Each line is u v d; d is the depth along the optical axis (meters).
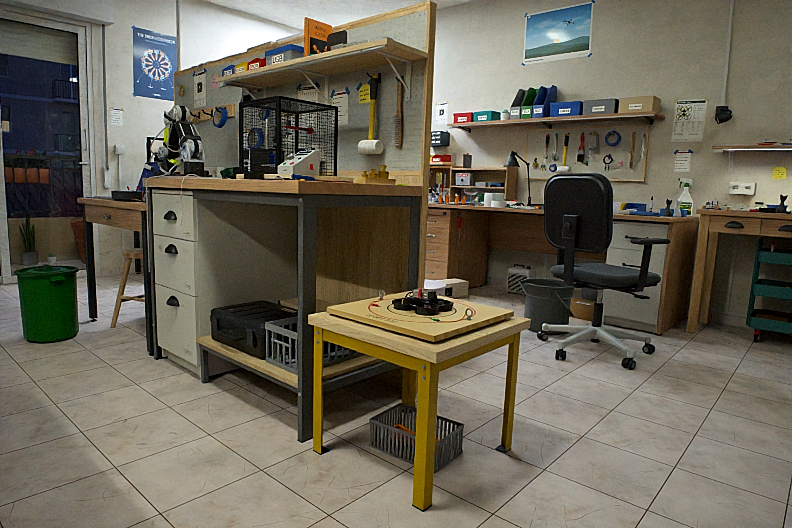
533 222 4.370
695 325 3.238
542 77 4.262
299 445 1.668
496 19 4.491
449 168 4.949
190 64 4.799
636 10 3.721
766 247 3.328
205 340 2.095
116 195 2.583
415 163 1.997
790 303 3.264
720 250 3.512
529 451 1.681
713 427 1.889
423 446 1.320
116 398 1.961
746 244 3.404
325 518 1.298
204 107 3.020
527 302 3.192
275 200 1.668
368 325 1.481
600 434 1.816
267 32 5.370
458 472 1.541
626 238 3.237
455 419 1.906
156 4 4.486
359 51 1.831
